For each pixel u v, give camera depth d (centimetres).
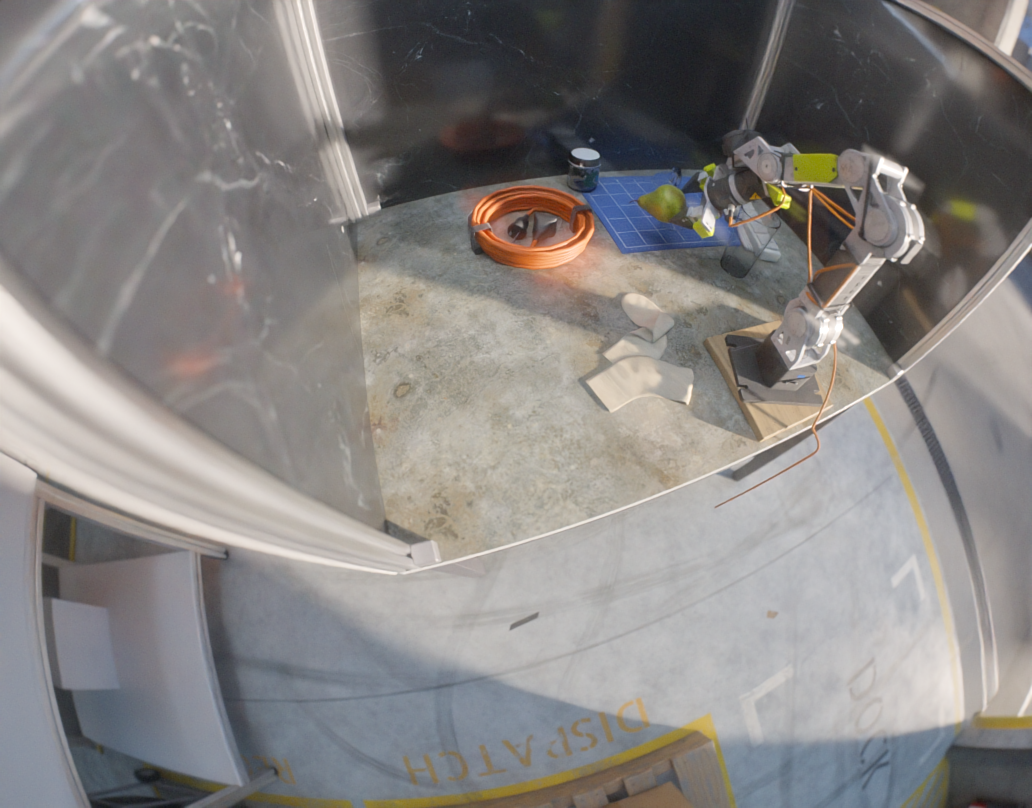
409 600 112.4
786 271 72.1
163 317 13.6
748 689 94.6
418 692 97.7
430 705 95.8
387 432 53.3
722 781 70.1
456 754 87.5
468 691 98.7
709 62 60.4
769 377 53.1
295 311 33.4
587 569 118.2
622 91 66.8
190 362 15.7
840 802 58.3
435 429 53.6
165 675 69.7
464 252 70.8
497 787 81.7
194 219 16.5
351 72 48.7
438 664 102.7
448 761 86.0
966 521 113.9
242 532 15.8
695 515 126.1
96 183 7.6
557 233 73.8
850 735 75.8
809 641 100.1
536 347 60.3
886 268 56.4
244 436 20.2
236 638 99.4
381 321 62.8
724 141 48.4
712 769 73.1
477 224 67.3
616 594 114.1
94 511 56.1
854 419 143.8
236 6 15.8
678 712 93.3
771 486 130.2
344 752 84.1
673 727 90.7
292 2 30.4
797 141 65.7
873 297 62.6
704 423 54.3
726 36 53.5
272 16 24.6
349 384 47.8
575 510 48.5
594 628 109.0
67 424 5.4
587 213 70.2
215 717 66.8
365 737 88.0
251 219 25.0
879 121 41.4
